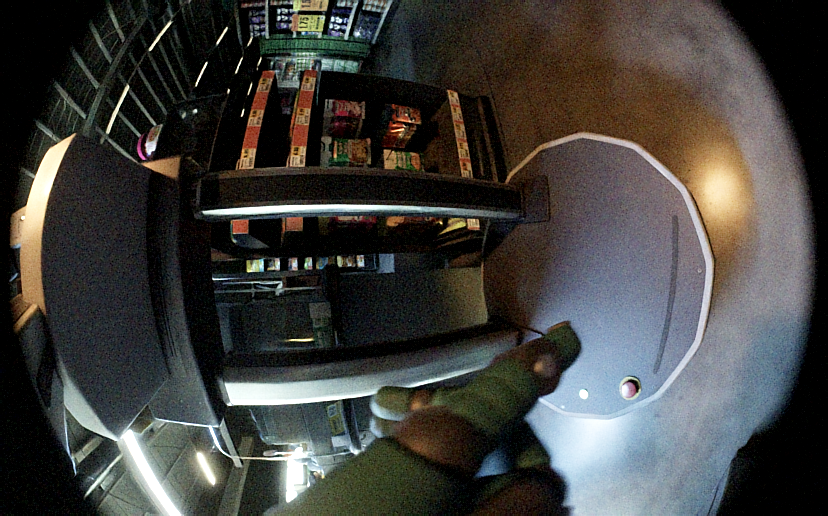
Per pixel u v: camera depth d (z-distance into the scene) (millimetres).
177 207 257
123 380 133
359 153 809
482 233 885
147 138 534
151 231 236
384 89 872
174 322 260
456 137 864
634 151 278
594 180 368
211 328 365
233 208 325
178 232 263
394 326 764
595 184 367
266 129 905
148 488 475
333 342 633
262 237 904
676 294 229
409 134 1014
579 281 419
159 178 235
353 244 1045
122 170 153
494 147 938
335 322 633
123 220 172
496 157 934
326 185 382
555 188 460
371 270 3032
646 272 284
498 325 618
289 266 2579
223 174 312
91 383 73
